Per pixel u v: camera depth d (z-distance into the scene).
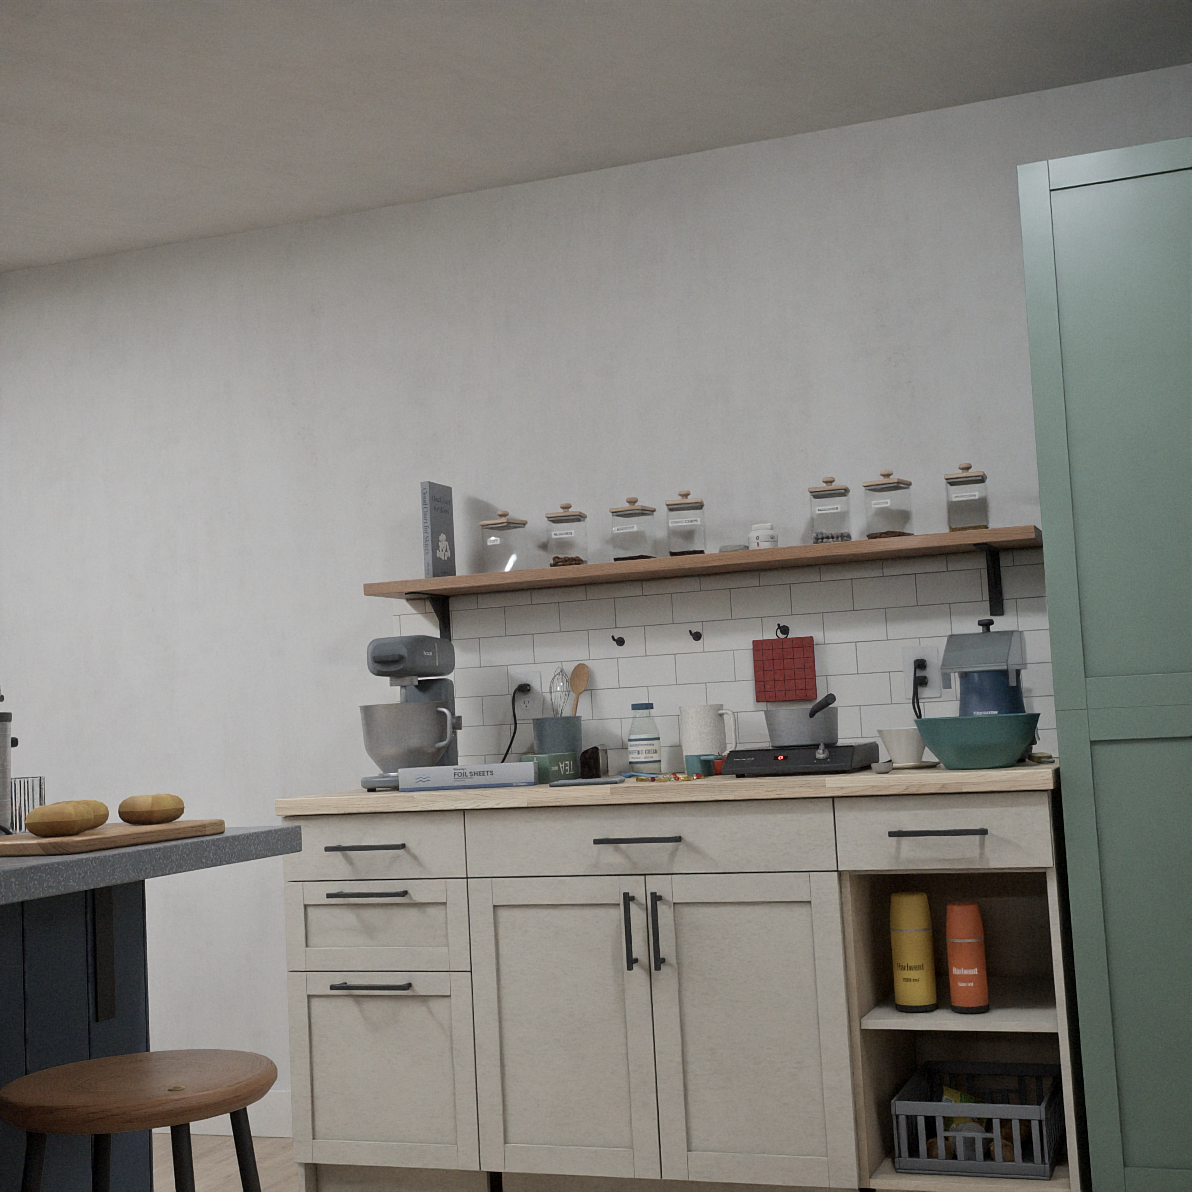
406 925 3.754
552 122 3.967
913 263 4.023
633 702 4.208
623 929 3.566
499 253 4.410
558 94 3.793
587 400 4.302
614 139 4.105
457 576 4.163
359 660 4.498
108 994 2.451
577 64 3.627
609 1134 3.563
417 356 4.480
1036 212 3.355
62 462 4.868
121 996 2.486
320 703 4.533
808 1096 3.418
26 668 4.878
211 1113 1.948
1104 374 3.301
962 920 3.423
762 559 3.890
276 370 4.632
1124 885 3.243
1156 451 3.260
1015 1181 3.314
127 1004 2.498
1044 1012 3.393
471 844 3.699
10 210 4.413
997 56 3.715
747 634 4.113
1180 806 3.214
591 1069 3.584
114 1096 1.949
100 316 4.846
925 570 3.968
